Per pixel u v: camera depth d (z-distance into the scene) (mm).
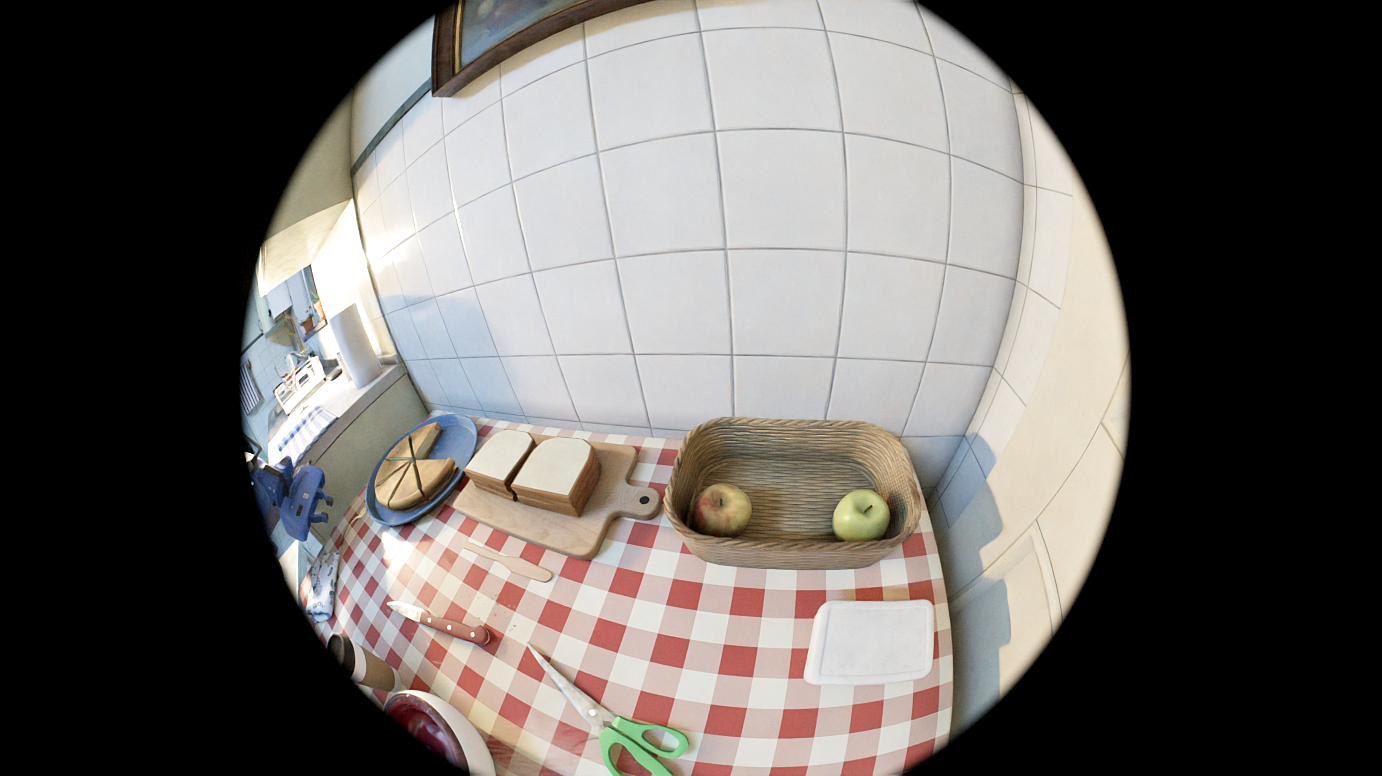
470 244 426
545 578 315
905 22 112
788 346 422
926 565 260
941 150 215
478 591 292
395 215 408
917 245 297
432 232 422
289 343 1163
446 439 566
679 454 379
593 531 361
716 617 272
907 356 382
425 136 305
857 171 272
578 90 268
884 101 207
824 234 327
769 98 246
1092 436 99
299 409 558
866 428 380
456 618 251
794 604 270
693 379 487
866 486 374
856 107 224
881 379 413
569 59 237
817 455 420
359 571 261
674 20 194
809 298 377
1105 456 75
